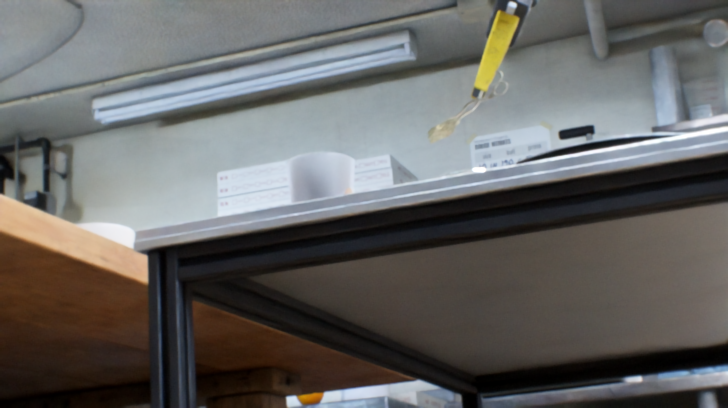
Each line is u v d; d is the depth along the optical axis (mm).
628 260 1416
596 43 3926
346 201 1134
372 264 1332
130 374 2123
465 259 1344
